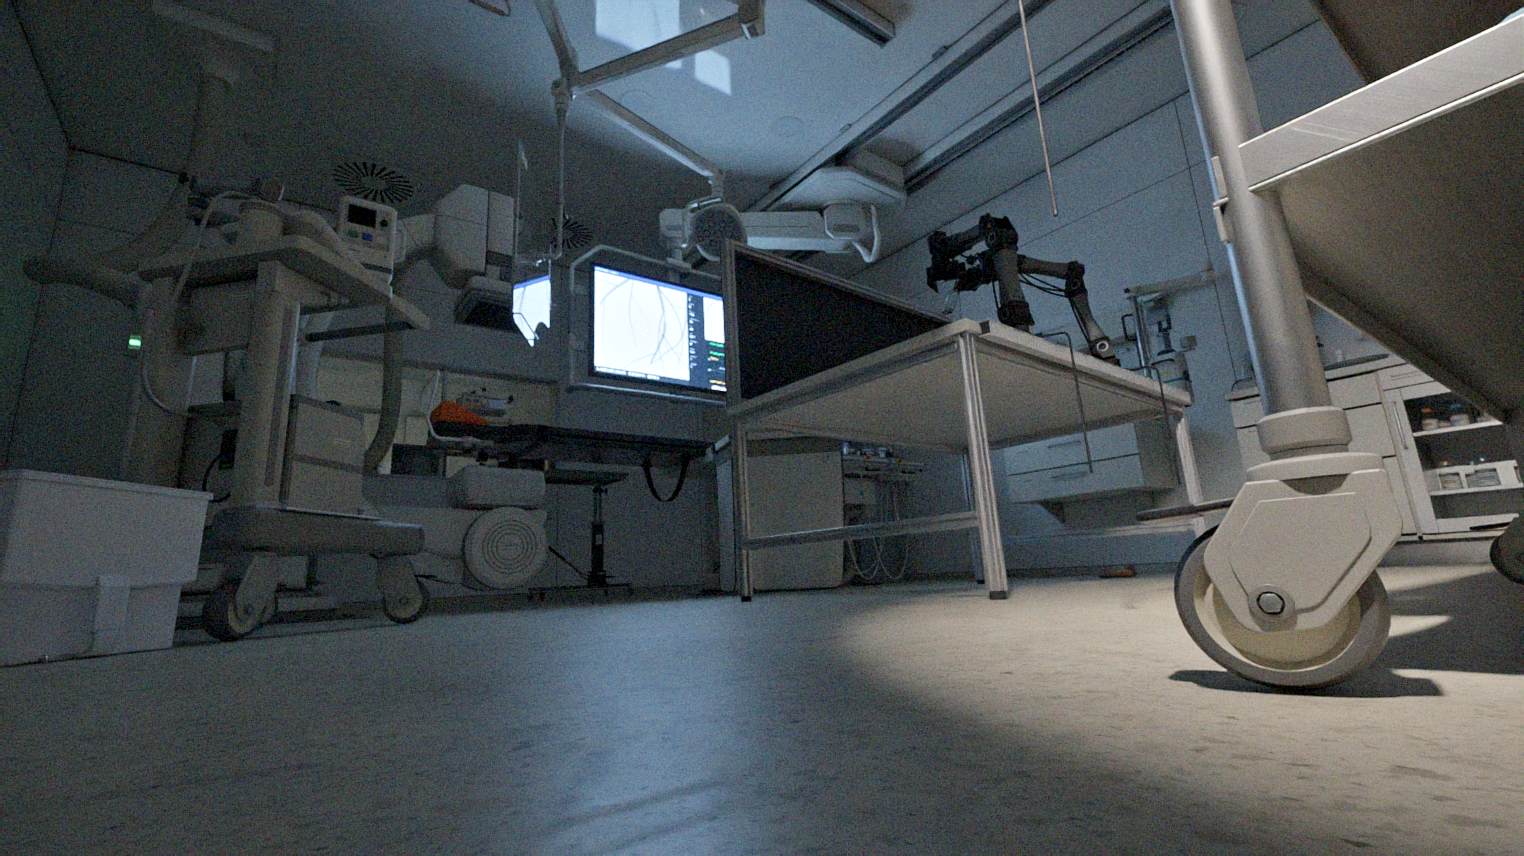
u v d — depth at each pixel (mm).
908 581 5368
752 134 4469
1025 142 4695
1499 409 1109
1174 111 4310
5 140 3336
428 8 3389
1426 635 584
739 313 2684
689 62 3824
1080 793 226
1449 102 344
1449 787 215
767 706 407
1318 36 3726
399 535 1908
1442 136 365
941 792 234
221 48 3428
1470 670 412
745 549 2382
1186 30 453
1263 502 377
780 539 2253
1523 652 470
